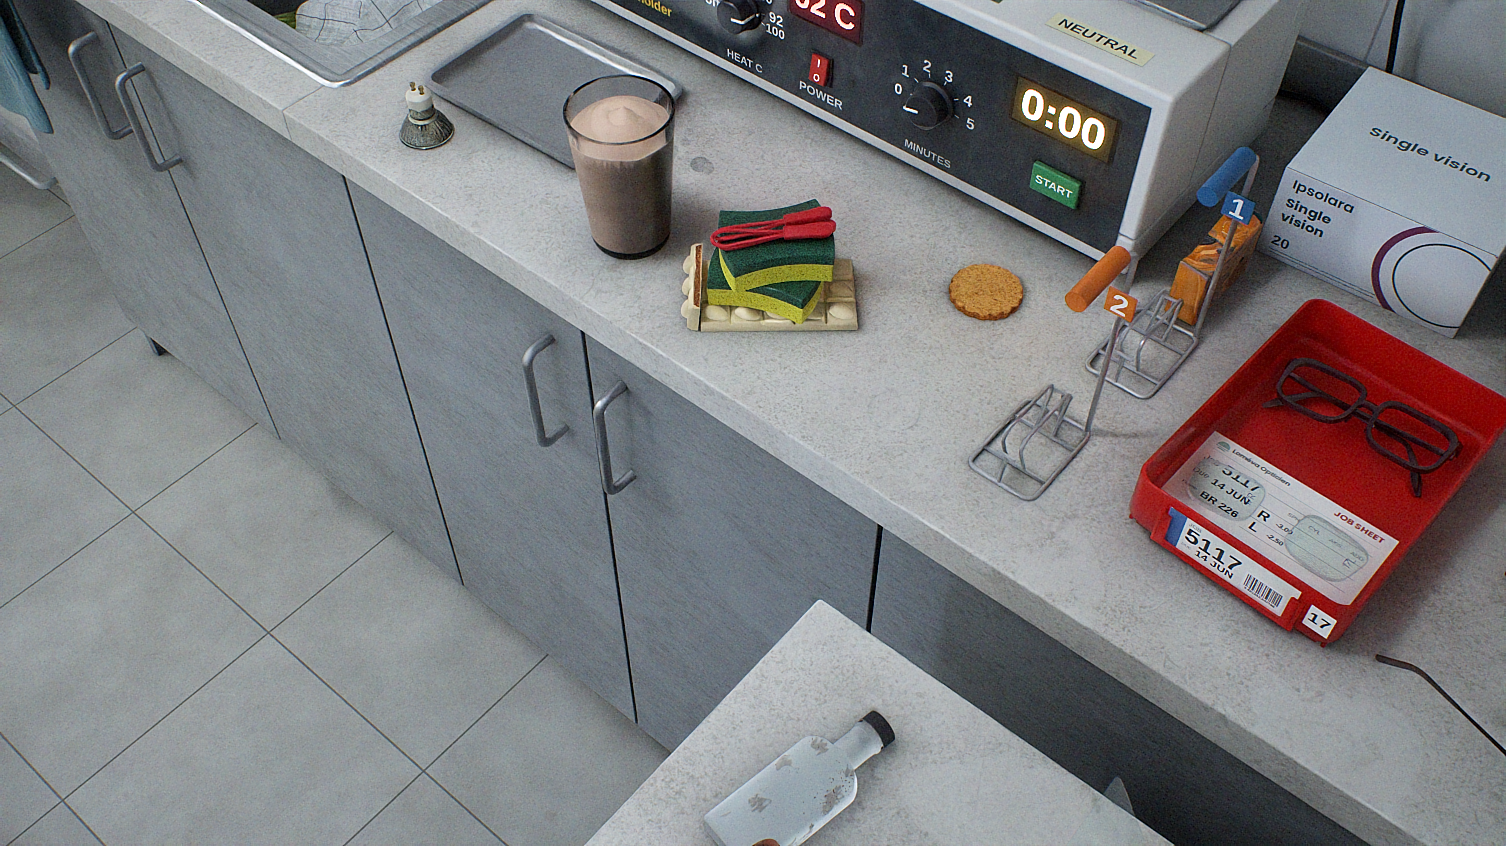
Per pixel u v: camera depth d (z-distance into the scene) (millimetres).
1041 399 1080
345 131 1291
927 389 1087
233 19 1398
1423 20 1214
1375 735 897
